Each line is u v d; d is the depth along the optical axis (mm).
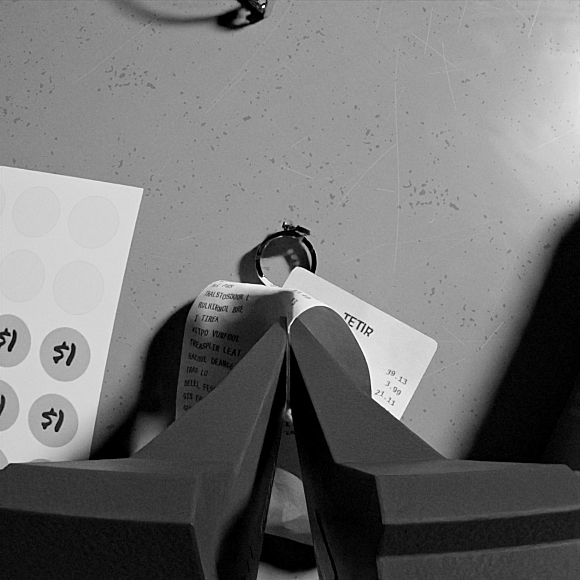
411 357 174
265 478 95
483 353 175
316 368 99
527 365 175
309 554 167
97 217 175
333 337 139
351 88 184
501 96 186
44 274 173
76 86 181
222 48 184
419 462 67
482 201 181
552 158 184
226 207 178
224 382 93
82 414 169
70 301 172
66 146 179
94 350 171
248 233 177
